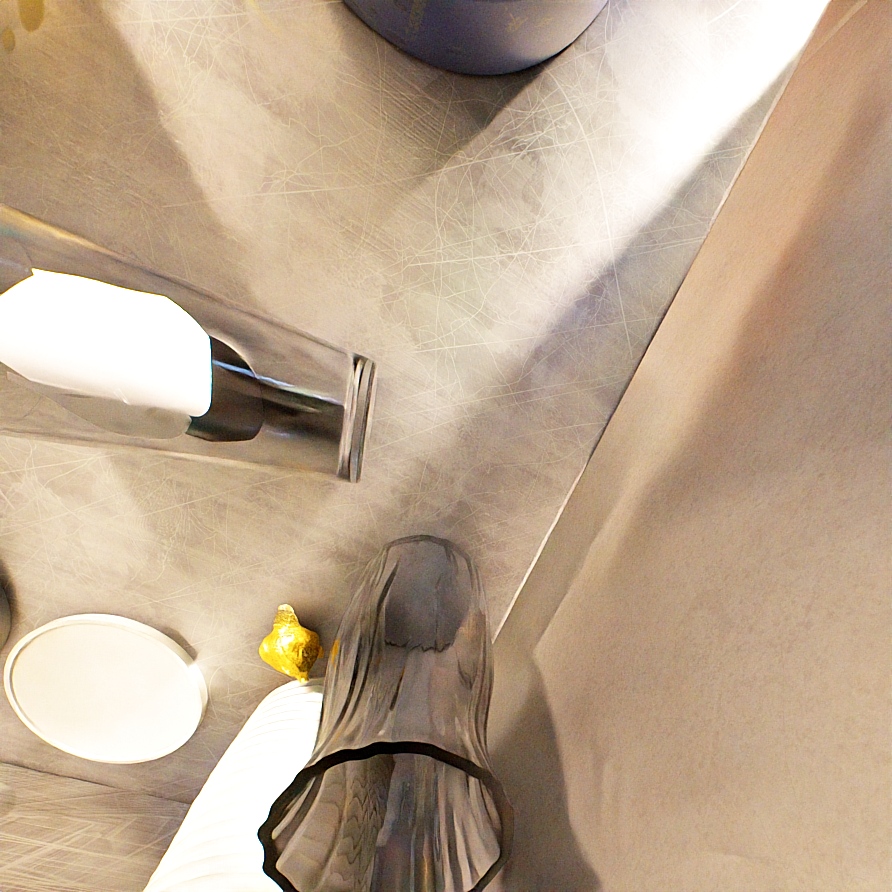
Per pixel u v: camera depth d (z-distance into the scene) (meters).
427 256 0.246
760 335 0.250
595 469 0.407
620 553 0.300
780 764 0.144
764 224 0.297
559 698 0.298
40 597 0.274
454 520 0.299
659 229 0.259
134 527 0.269
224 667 0.309
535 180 0.242
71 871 0.273
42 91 0.201
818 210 0.246
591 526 0.364
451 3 0.183
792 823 0.134
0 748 0.304
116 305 0.176
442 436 0.279
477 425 0.281
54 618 0.280
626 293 0.268
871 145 0.227
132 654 0.289
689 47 0.232
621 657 0.251
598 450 0.420
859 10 0.293
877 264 0.191
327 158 0.225
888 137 0.217
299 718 0.277
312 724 0.277
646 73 0.233
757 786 0.148
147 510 0.267
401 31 0.203
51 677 0.286
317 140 0.222
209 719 0.321
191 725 0.313
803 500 0.177
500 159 0.236
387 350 0.258
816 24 0.238
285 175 0.224
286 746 0.256
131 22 0.198
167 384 0.186
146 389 0.185
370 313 0.251
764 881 0.135
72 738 0.302
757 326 0.256
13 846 0.270
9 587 0.270
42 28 0.194
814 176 0.264
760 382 0.233
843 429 0.173
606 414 0.291
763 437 0.214
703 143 0.248
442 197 0.238
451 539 0.304
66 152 0.209
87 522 0.264
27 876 0.262
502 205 0.243
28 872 0.263
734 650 0.179
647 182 0.250
